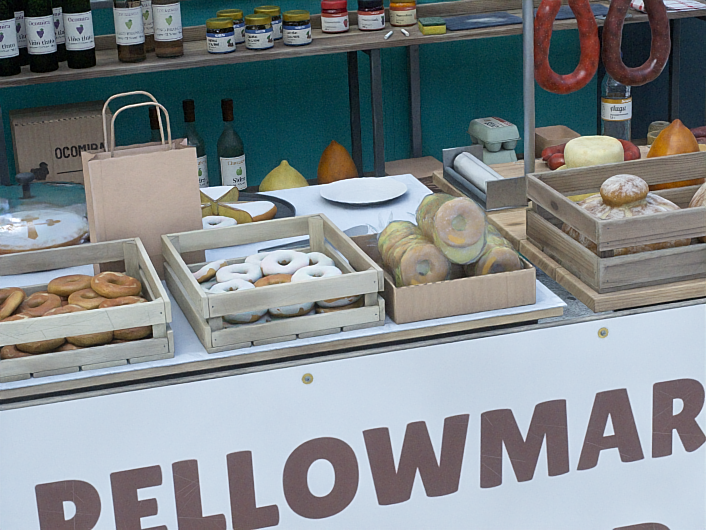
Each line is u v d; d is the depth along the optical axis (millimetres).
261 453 2309
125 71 3980
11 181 4325
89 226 2593
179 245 2531
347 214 2882
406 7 4301
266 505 2336
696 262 2456
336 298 2329
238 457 2301
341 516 2379
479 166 2973
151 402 2239
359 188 3034
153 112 4130
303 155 4543
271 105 4477
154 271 2356
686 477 2534
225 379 2260
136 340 2262
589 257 2440
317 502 2359
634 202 2512
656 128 4648
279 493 2336
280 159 4541
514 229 2752
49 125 4019
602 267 2409
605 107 4489
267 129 4496
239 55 4050
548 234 2591
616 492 2510
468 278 2350
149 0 4101
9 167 4312
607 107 4483
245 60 4057
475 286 2357
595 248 2497
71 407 2208
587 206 2560
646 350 2441
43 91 4270
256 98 4448
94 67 3995
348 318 2319
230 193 2926
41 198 2706
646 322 2425
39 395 2237
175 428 2261
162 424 2254
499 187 2848
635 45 4745
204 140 4442
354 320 2323
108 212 2518
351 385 2318
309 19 4340
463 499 2430
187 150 2535
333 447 2340
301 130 4521
